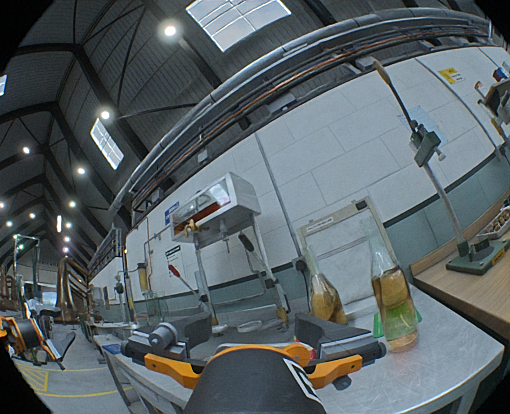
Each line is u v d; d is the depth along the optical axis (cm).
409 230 65.4
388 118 78.9
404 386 10.8
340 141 91.2
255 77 141.2
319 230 75.0
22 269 642.5
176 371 6.2
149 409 34.3
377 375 17.1
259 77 142.2
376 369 18.9
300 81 115.3
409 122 45.7
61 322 375.1
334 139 93.2
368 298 56.0
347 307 57.3
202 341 13.1
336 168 89.6
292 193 98.9
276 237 97.8
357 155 85.1
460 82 49.4
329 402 15.5
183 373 6.1
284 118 113.2
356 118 88.7
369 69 87.9
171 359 7.2
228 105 163.1
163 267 142.8
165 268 141.0
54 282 1128.9
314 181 94.1
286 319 63.2
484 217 40.0
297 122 107.5
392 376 14.7
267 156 112.7
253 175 114.6
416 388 8.8
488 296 11.6
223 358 6.0
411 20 69.1
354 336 9.4
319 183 92.5
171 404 25.1
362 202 67.8
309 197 93.7
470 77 42.1
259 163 114.5
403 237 66.3
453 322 15.8
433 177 45.3
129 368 33.9
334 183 88.6
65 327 331.2
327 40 112.3
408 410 5.9
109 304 268.5
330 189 89.0
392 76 79.5
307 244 76.5
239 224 84.5
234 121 137.4
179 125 399.0
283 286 89.5
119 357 41.6
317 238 75.0
